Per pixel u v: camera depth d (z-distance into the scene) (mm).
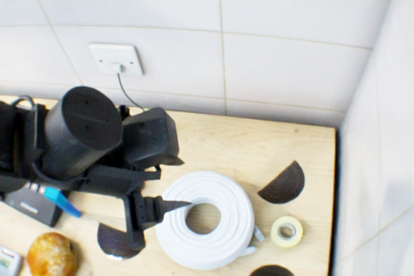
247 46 663
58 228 767
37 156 341
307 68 687
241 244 673
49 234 718
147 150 376
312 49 640
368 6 529
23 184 352
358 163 646
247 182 782
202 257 671
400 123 453
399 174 437
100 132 342
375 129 564
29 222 776
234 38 650
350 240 625
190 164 807
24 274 728
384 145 511
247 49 670
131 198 447
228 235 684
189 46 688
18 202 772
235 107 843
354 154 682
